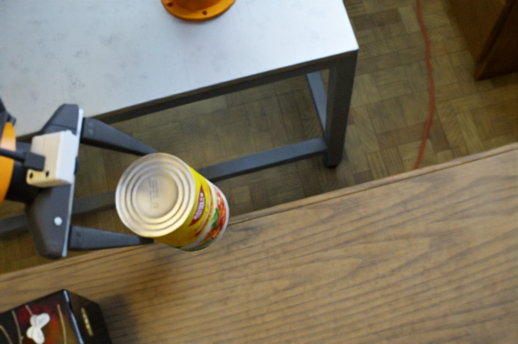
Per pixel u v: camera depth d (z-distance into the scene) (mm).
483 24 1323
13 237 1448
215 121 1511
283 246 722
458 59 1530
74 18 988
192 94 950
